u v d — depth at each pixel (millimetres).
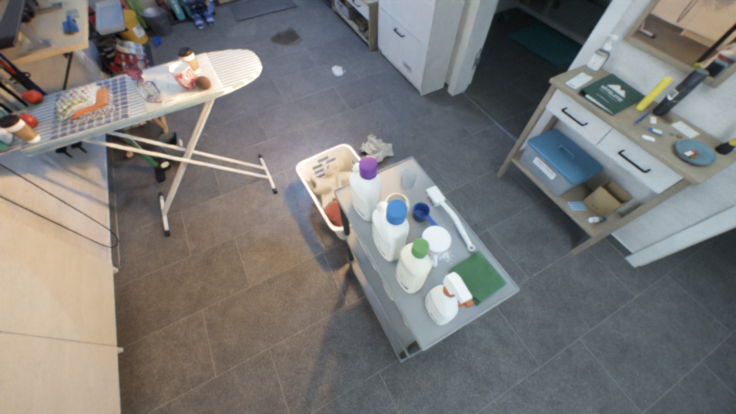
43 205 1428
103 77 2376
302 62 2885
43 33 1603
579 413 1351
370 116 2453
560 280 1688
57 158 1665
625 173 1571
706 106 1189
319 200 1998
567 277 1697
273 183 2064
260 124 2414
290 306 1624
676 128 1229
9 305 1061
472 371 1447
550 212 1933
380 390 1408
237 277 1716
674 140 1193
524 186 2051
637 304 1611
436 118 2432
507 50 2963
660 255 1568
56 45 1536
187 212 1961
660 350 1488
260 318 1591
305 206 1979
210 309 1619
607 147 1342
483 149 2240
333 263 1757
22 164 1414
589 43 1463
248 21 3331
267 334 1547
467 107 2502
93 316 1398
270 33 3185
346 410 1366
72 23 1570
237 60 1447
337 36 3138
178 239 1853
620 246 1757
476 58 2381
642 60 1312
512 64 2832
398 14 2366
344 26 3250
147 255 1797
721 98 1142
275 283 1695
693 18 1113
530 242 1818
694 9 1101
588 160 1656
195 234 1871
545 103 1527
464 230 946
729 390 1393
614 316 1579
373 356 1487
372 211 935
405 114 2462
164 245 1832
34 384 1026
